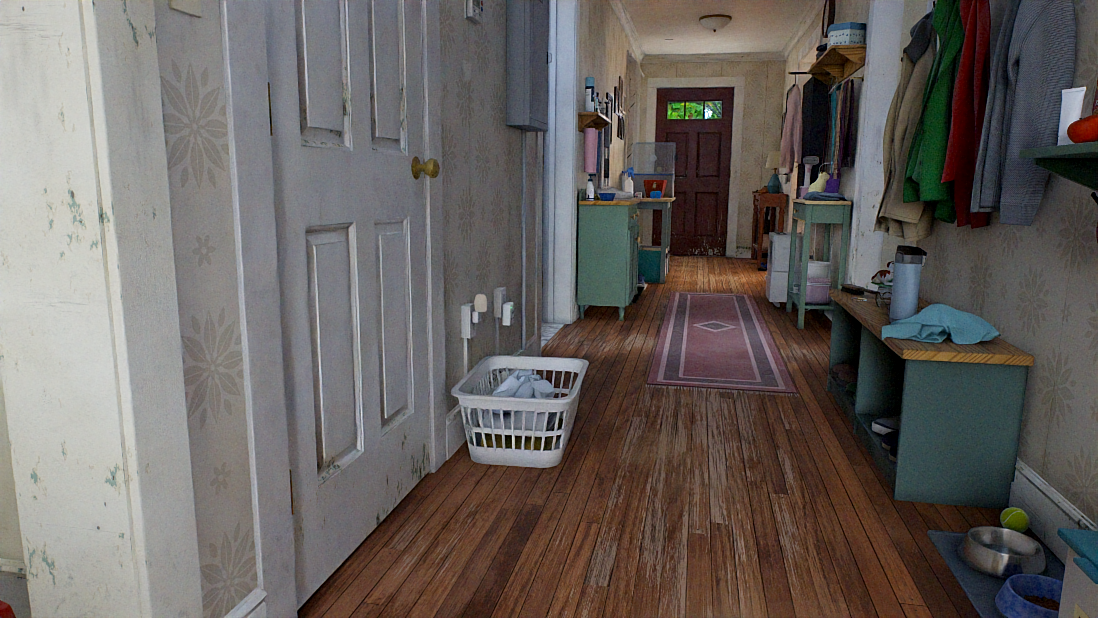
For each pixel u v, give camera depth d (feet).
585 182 16.497
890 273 9.644
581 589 5.308
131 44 3.226
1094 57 5.722
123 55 3.185
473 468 7.526
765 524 6.353
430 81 6.802
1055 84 6.053
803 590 5.325
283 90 4.510
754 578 5.480
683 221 29.716
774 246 17.163
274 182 4.458
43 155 3.165
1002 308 7.224
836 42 14.092
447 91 7.386
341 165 5.279
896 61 13.248
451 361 7.879
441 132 7.268
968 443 6.652
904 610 5.087
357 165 5.524
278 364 4.513
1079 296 5.785
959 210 7.785
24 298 3.312
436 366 7.301
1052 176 6.318
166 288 3.506
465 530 6.187
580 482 7.202
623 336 14.084
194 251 3.777
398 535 6.087
